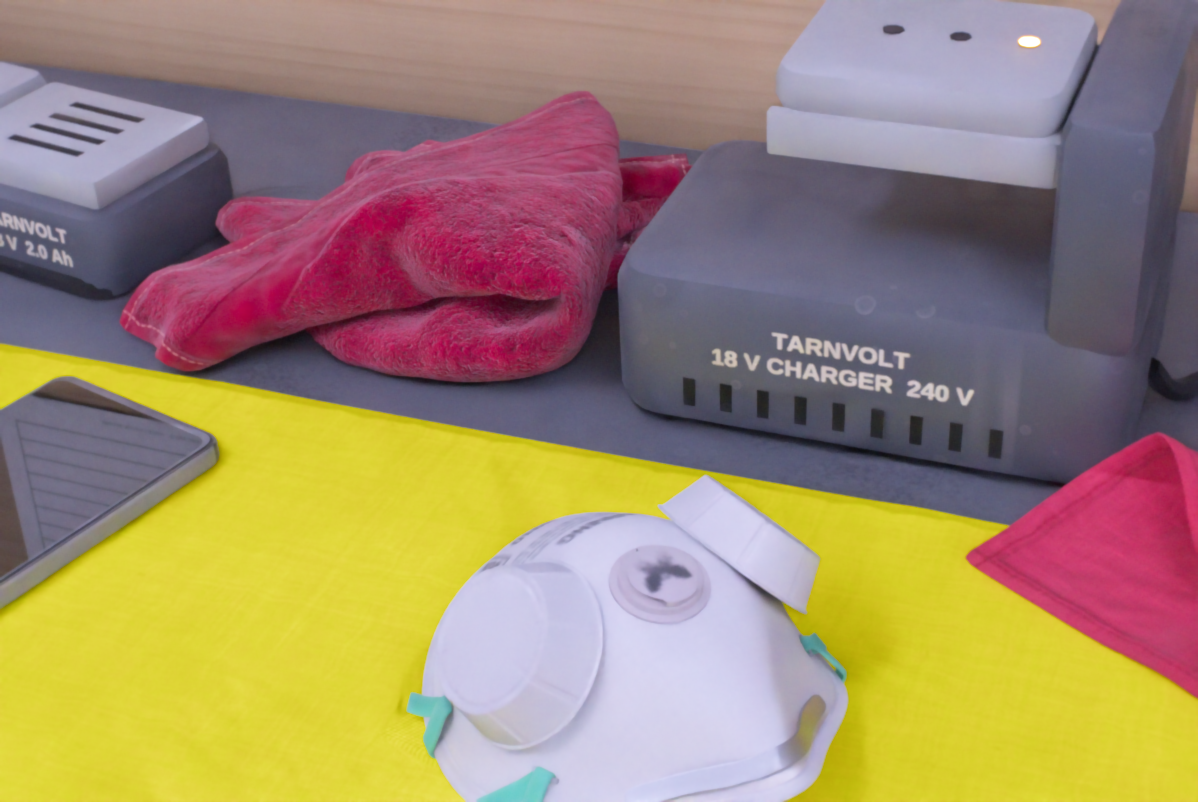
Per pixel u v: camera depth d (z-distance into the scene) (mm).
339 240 651
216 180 741
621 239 730
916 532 578
